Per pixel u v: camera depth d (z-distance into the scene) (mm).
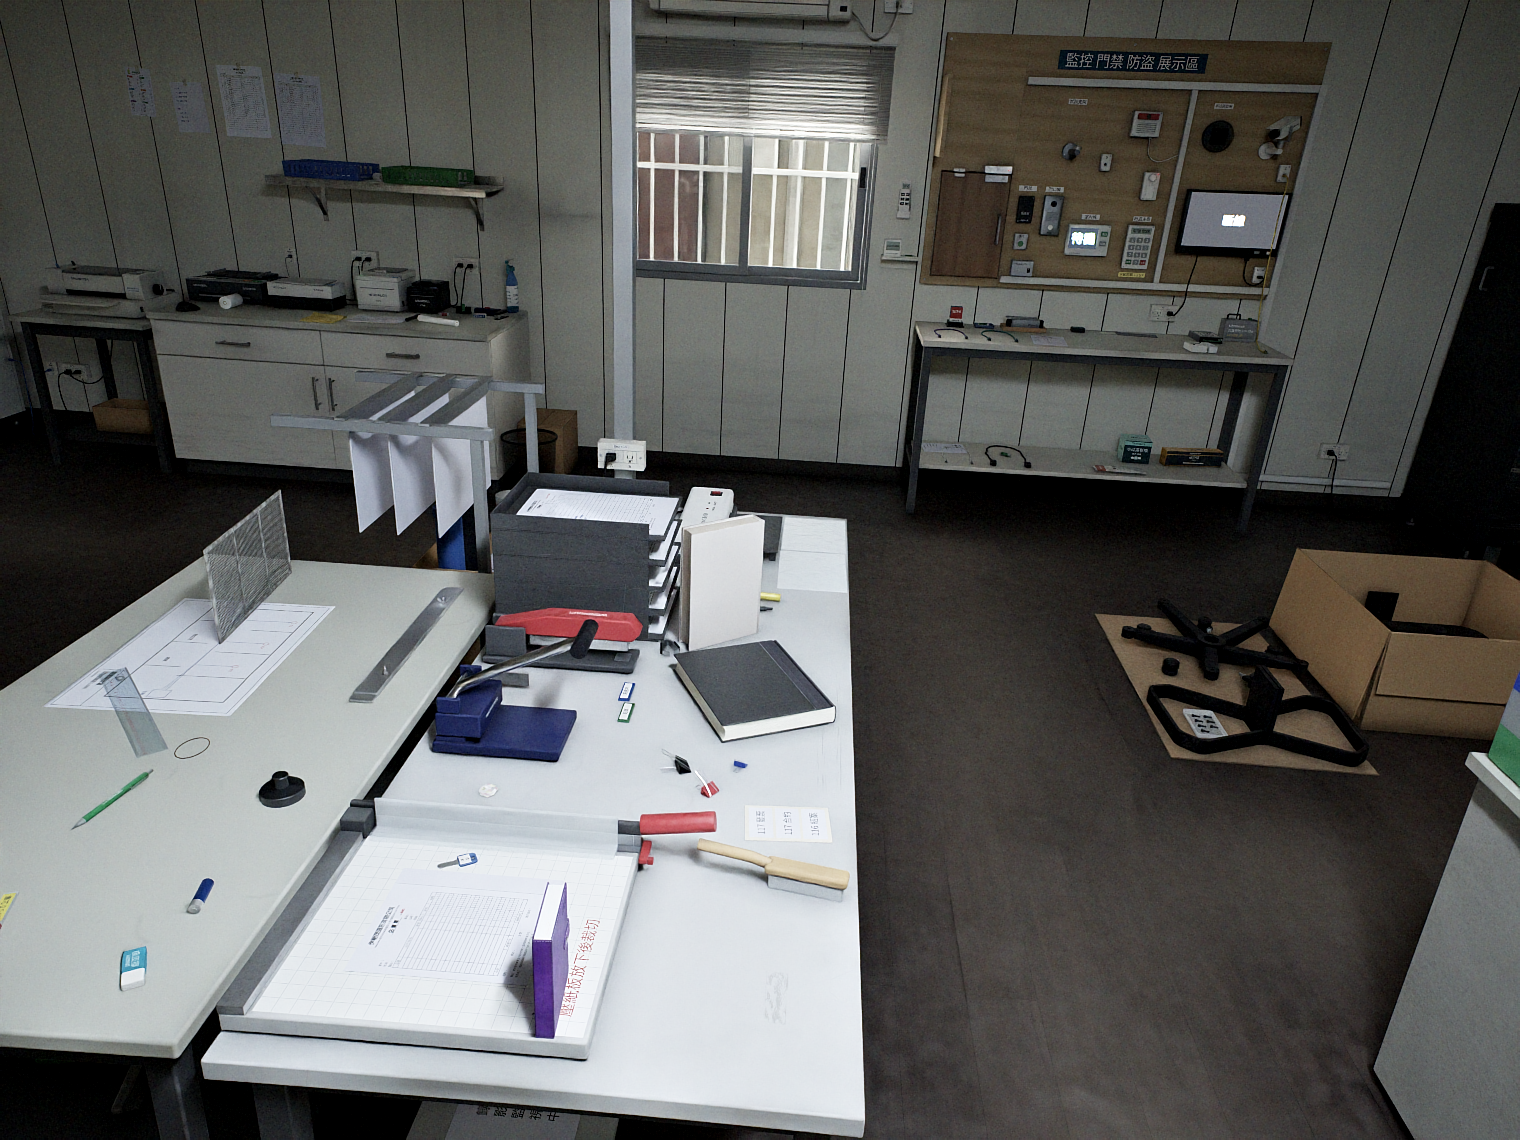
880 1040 2117
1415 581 3837
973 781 2965
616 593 2015
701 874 1427
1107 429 5265
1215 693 3493
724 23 4691
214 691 1792
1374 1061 2142
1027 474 4912
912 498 4970
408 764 1635
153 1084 1204
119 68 4962
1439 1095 1883
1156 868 2654
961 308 4975
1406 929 2502
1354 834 2830
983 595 4155
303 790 1532
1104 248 4885
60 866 1382
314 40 4848
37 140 5117
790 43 4702
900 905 2481
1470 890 1827
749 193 4967
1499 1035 1741
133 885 1353
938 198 4903
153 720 1698
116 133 5075
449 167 5014
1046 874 2611
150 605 2079
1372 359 5046
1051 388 5206
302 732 1688
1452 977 1863
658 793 1592
